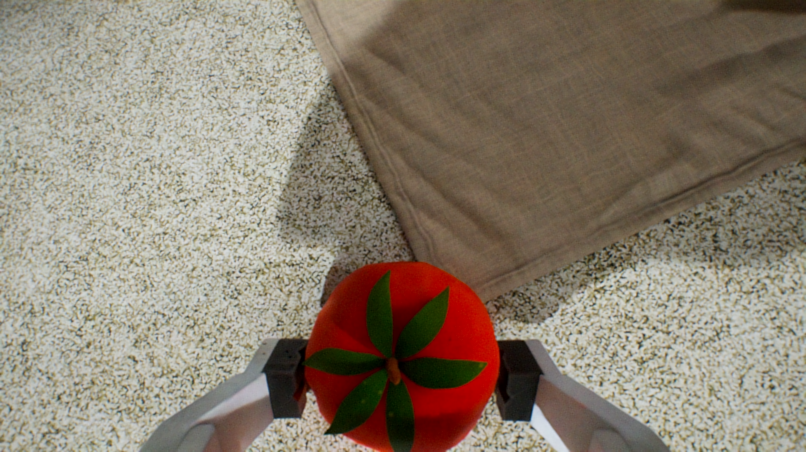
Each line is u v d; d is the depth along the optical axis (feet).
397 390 0.256
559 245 0.400
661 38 0.441
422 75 0.458
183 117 0.478
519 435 0.367
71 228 0.458
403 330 0.259
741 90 0.419
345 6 0.489
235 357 0.408
